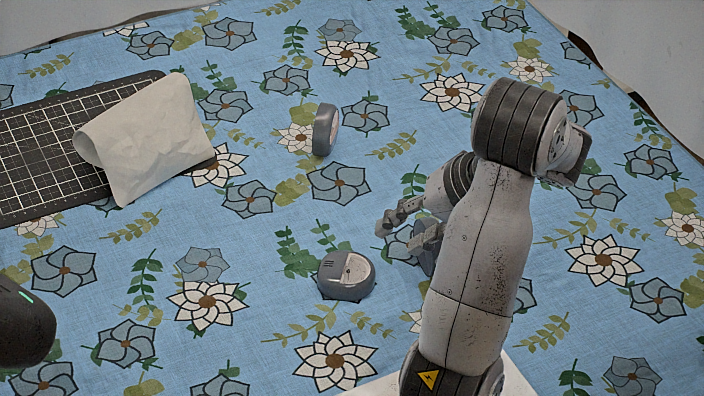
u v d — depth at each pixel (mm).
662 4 1575
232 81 1677
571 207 1509
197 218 1477
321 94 1661
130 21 1890
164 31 1759
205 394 1282
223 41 1745
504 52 1744
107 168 1458
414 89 1675
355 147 1582
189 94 1519
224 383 1294
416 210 1262
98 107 1623
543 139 894
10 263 1413
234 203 1498
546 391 1297
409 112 1638
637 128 1626
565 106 916
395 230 1471
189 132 1512
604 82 1699
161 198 1501
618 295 1402
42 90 1651
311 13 1802
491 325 956
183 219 1475
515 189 925
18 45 1708
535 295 1399
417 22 1793
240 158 1560
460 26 1788
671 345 1349
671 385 1308
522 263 950
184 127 1507
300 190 1518
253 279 1405
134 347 1326
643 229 1484
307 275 1412
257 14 1797
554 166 998
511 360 1310
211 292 1389
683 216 1503
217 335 1342
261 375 1303
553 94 910
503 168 918
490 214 930
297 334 1346
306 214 1487
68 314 1358
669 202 1521
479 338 958
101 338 1334
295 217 1483
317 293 1392
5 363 739
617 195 1528
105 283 1394
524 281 1415
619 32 1665
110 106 1625
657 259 1447
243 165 1550
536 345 1344
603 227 1485
